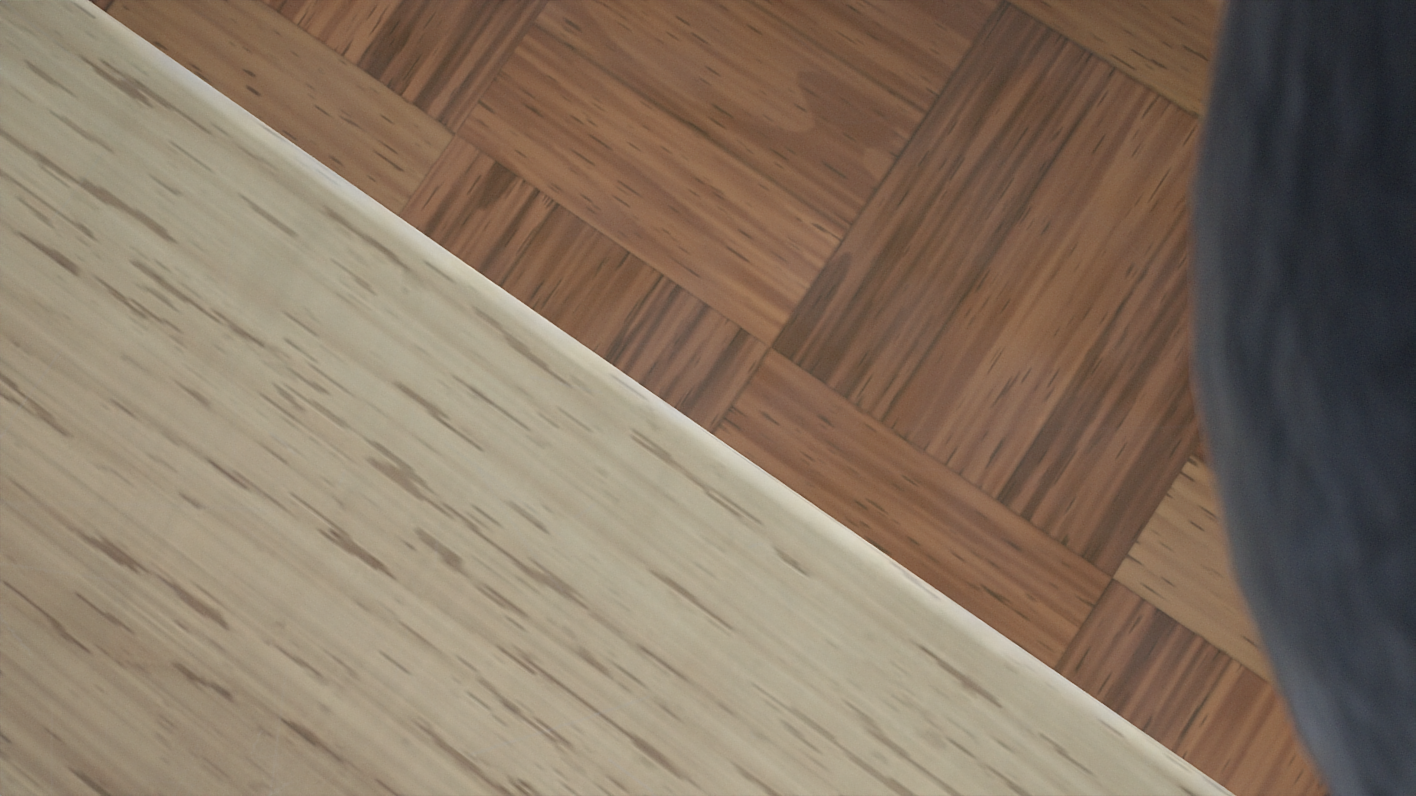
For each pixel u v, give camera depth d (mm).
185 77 522
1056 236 1355
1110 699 1289
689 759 473
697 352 1364
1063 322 1343
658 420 491
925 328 1352
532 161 1405
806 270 1368
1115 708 1288
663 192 1390
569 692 479
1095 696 1291
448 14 1434
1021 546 1315
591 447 491
